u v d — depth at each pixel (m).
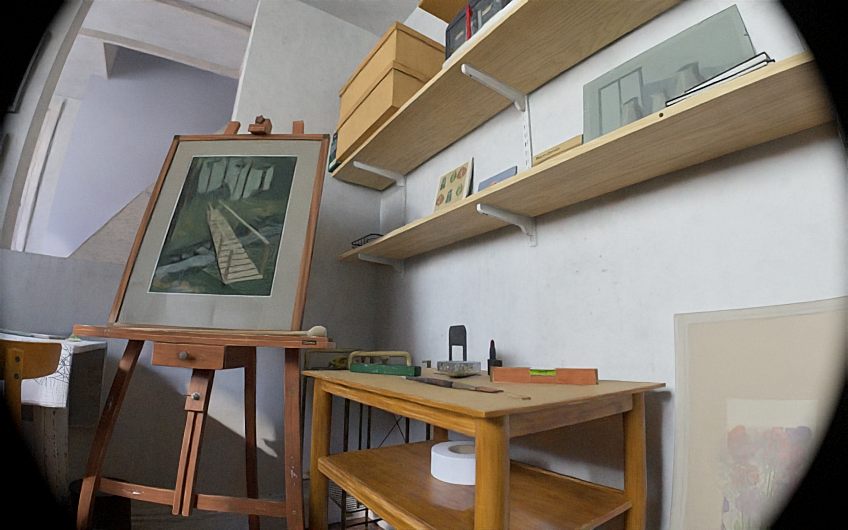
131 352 1.016
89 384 1.176
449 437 1.348
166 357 0.921
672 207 0.827
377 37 2.264
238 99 1.734
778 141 0.654
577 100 1.084
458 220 1.196
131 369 1.003
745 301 0.680
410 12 2.087
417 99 1.284
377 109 1.445
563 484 0.758
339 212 1.923
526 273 1.162
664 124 0.641
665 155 0.751
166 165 1.278
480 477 0.468
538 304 1.108
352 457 0.948
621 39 0.978
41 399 0.719
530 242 1.149
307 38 1.986
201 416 0.953
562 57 1.064
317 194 1.238
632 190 0.914
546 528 0.563
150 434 1.311
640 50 0.928
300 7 1.993
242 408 1.517
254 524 1.287
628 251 0.904
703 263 0.757
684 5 0.831
